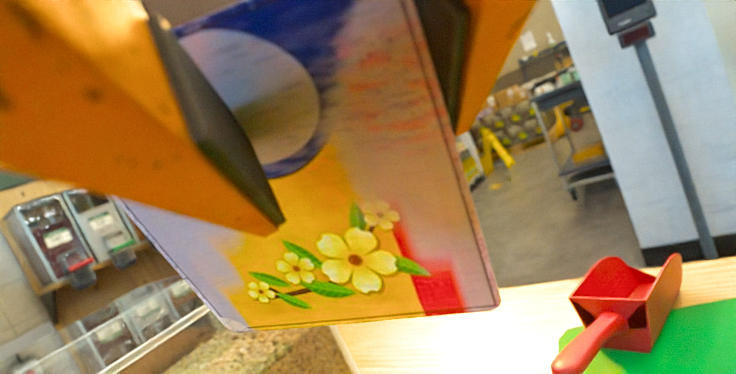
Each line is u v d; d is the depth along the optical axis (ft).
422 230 0.295
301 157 0.281
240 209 0.209
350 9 0.209
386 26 0.211
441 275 0.318
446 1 0.176
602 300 1.234
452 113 0.244
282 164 0.288
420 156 0.255
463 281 0.315
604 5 5.105
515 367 1.418
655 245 6.364
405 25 0.210
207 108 0.187
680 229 6.111
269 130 0.270
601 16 5.729
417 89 0.229
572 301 1.314
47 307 6.922
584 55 6.001
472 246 0.292
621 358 1.223
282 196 0.307
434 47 0.212
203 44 0.232
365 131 0.256
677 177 5.908
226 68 0.241
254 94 0.252
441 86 0.230
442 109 0.234
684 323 1.243
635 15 4.979
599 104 6.117
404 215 0.291
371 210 0.297
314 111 0.255
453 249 0.297
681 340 1.185
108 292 7.800
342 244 0.324
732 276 1.368
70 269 6.304
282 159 0.285
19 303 6.811
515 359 1.459
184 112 0.164
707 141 5.580
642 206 6.278
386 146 0.259
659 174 6.015
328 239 0.324
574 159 10.859
